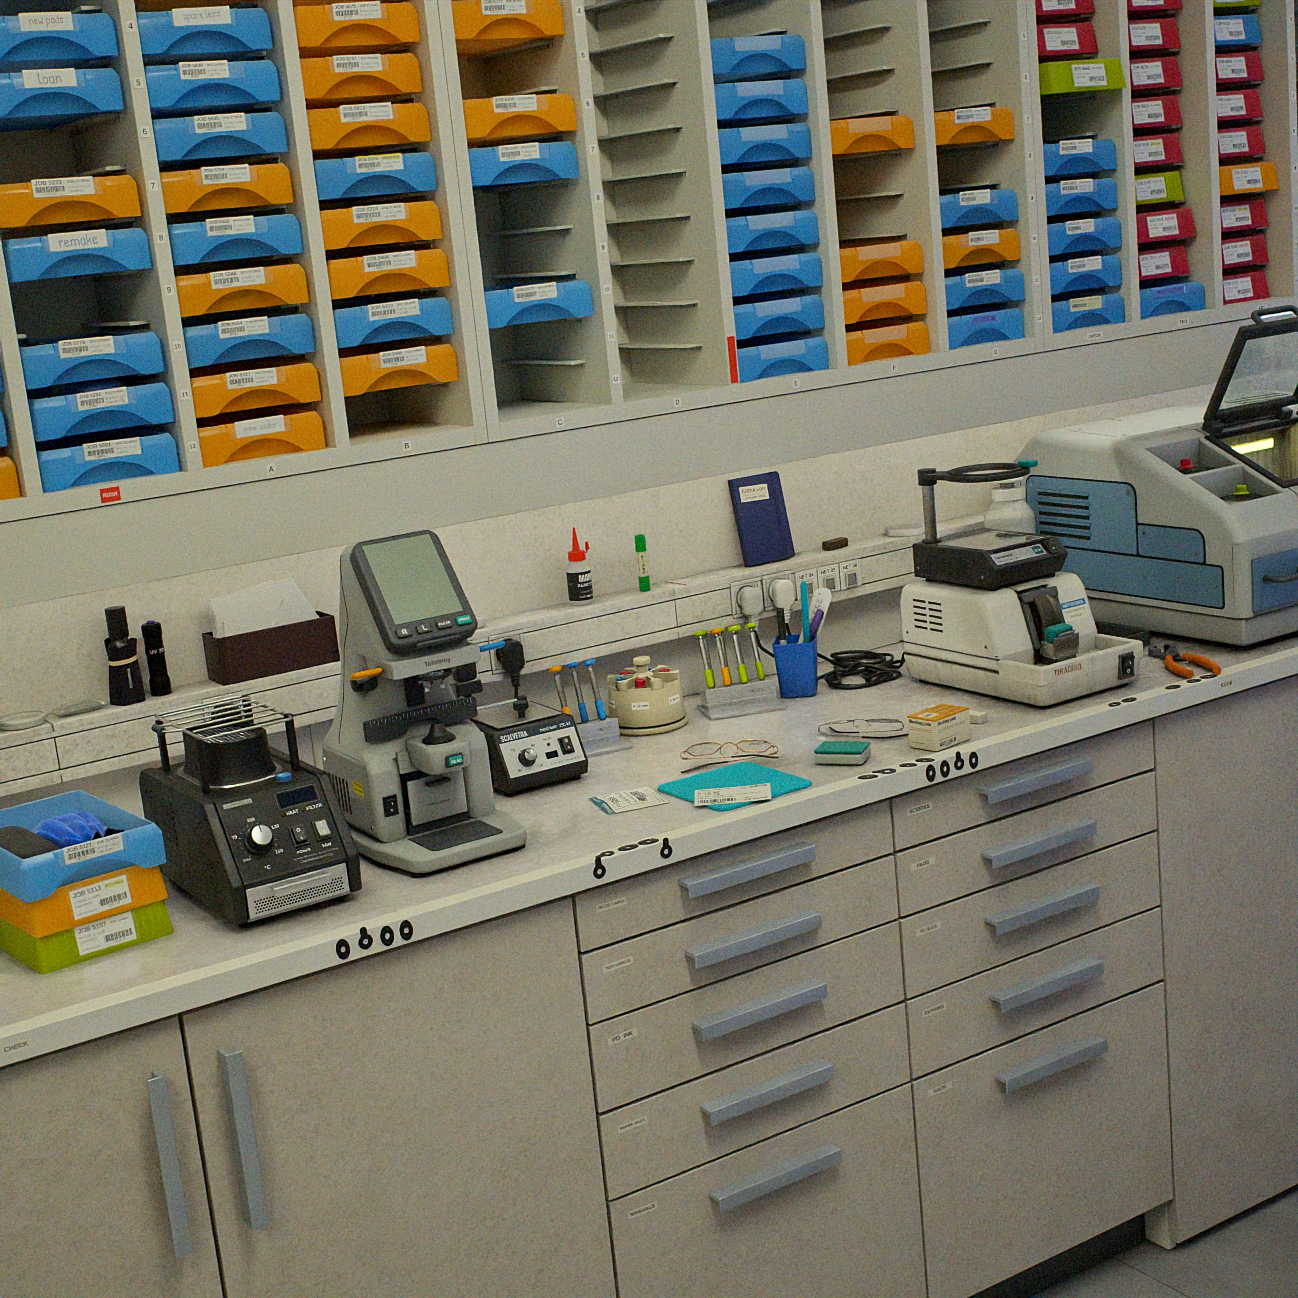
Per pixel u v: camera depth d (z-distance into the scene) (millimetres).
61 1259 2106
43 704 2606
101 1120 2109
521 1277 2427
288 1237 2248
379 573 2394
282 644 2706
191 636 2703
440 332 2557
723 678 3023
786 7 2825
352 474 2503
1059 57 3208
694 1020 2518
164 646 2684
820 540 3263
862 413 2929
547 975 2390
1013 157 3050
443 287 2577
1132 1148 2999
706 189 2742
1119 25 3097
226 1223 2204
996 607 2908
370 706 2458
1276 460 3369
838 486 3269
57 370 2292
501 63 2762
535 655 2921
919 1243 2784
